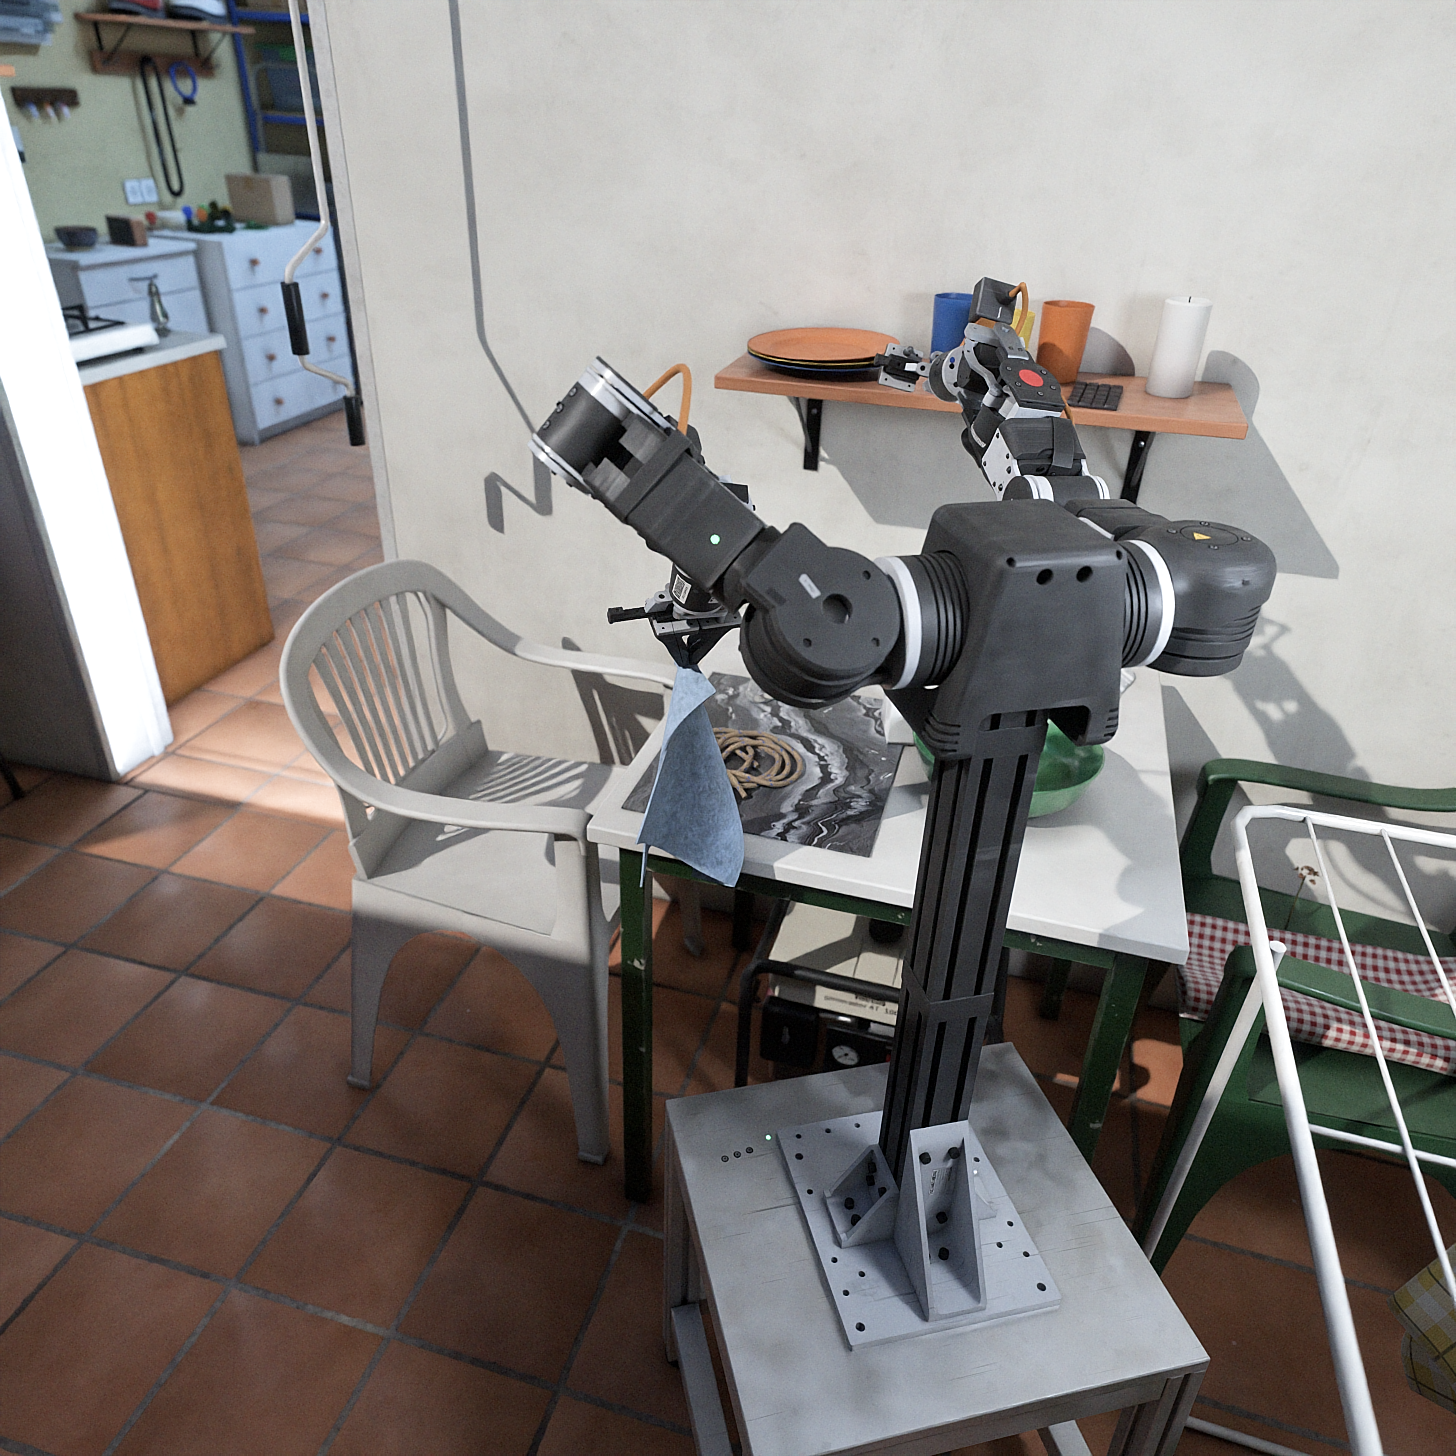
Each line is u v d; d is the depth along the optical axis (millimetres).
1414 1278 964
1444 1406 1005
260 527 4207
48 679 2583
